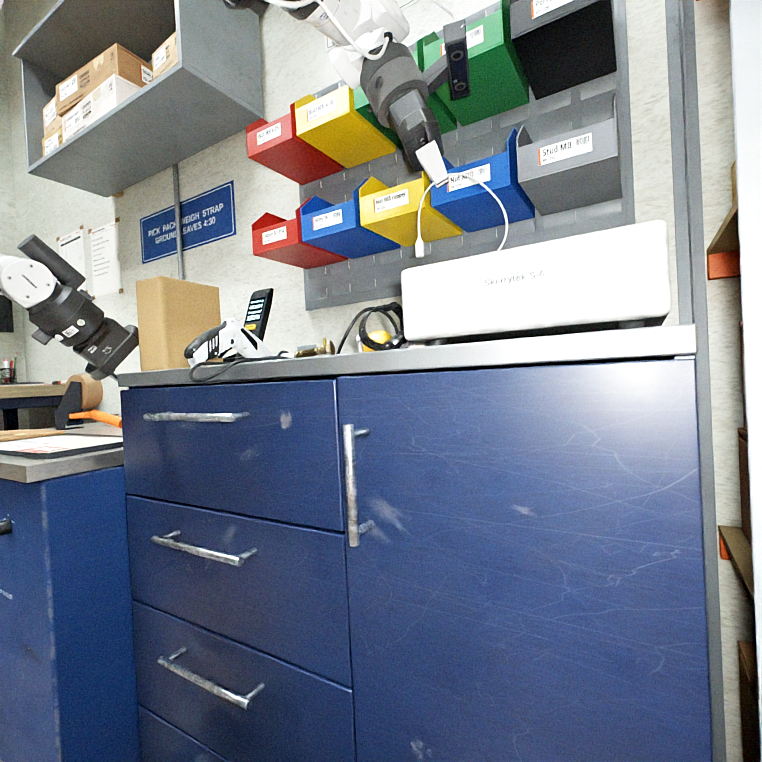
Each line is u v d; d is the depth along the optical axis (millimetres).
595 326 440
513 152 723
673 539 353
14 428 2077
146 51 1452
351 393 517
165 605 739
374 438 502
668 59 746
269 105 1254
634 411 365
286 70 1215
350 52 661
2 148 2147
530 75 775
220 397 645
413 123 599
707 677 345
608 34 688
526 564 416
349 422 520
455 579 455
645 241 373
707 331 732
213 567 668
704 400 738
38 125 1482
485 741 444
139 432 762
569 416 391
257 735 629
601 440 378
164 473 727
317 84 1160
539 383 404
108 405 1783
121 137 1282
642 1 774
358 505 517
